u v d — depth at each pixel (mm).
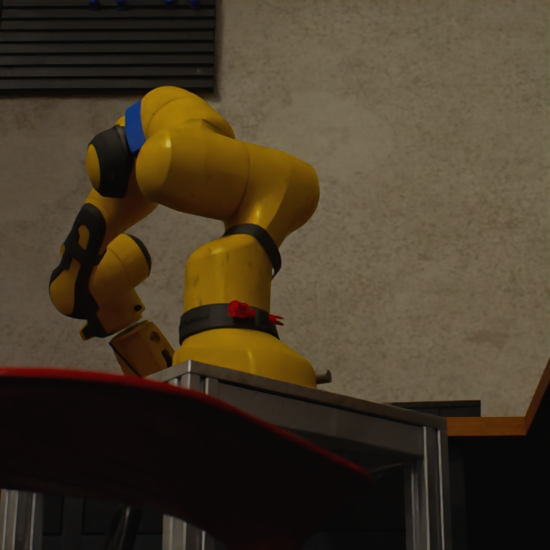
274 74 3400
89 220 2520
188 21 3417
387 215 3265
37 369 638
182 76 3364
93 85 3349
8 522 1909
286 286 3197
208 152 2020
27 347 3138
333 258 3224
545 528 2958
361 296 3190
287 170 2076
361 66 3411
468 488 2662
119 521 1325
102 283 2640
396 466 1934
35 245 3229
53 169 3299
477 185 3296
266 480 762
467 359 3135
